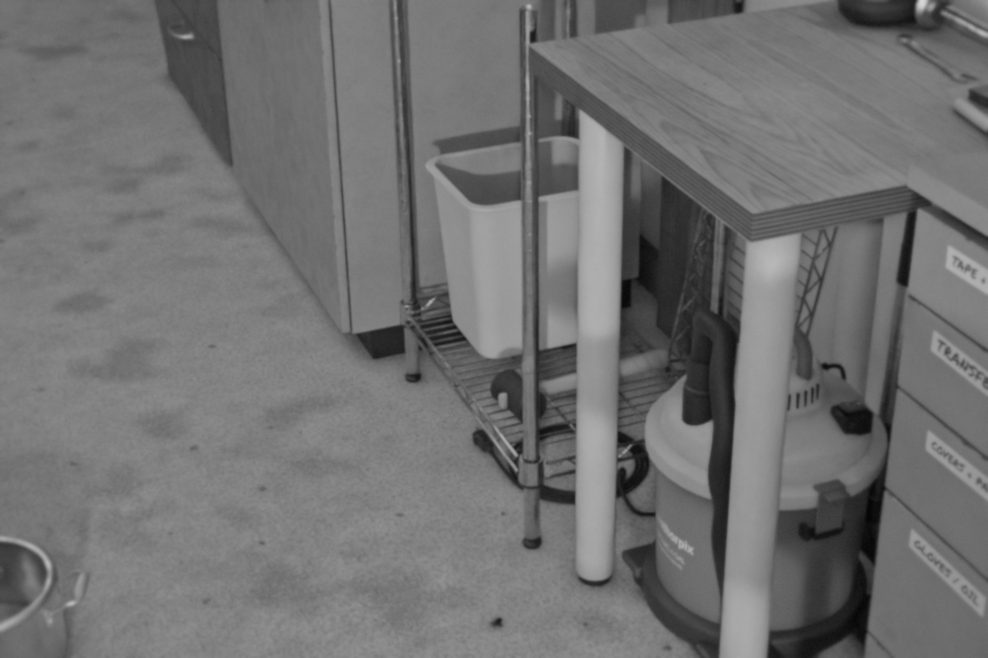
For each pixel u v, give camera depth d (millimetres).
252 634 2370
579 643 2343
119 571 2509
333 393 2982
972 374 1581
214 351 3129
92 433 2869
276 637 2364
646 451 2794
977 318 1556
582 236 2192
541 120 2989
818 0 2553
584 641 2347
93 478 2741
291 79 3019
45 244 3570
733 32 2154
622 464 2759
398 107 2755
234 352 3124
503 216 2610
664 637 2352
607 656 2317
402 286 2927
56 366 3084
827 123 1855
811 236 2712
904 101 1916
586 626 2377
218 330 3205
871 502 2360
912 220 2153
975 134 1820
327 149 2866
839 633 2244
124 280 3407
